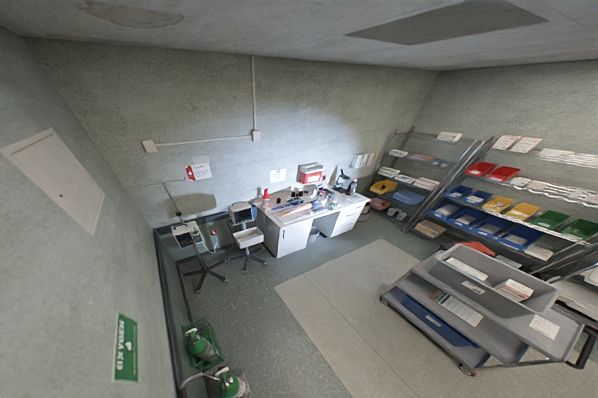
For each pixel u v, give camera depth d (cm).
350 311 198.8
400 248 279.3
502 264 138.2
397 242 290.5
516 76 193.3
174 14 68.0
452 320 149.5
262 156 201.4
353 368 157.6
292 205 240.5
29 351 37.0
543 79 181.4
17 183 51.7
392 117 254.7
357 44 109.7
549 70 177.1
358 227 323.2
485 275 145.8
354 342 174.0
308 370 156.5
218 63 133.2
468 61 169.5
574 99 172.2
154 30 84.2
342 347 170.6
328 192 246.8
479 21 75.3
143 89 124.5
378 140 274.0
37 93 83.8
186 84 132.9
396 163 325.0
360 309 200.6
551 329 117.7
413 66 200.7
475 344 142.8
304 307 202.6
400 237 300.6
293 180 248.1
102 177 118.4
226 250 276.3
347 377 152.6
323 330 182.9
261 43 107.2
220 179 196.6
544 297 120.4
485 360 149.8
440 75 239.7
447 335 159.5
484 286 122.5
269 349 169.4
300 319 191.8
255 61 142.4
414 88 237.4
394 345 171.9
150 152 150.7
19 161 55.5
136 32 86.8
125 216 129.6
